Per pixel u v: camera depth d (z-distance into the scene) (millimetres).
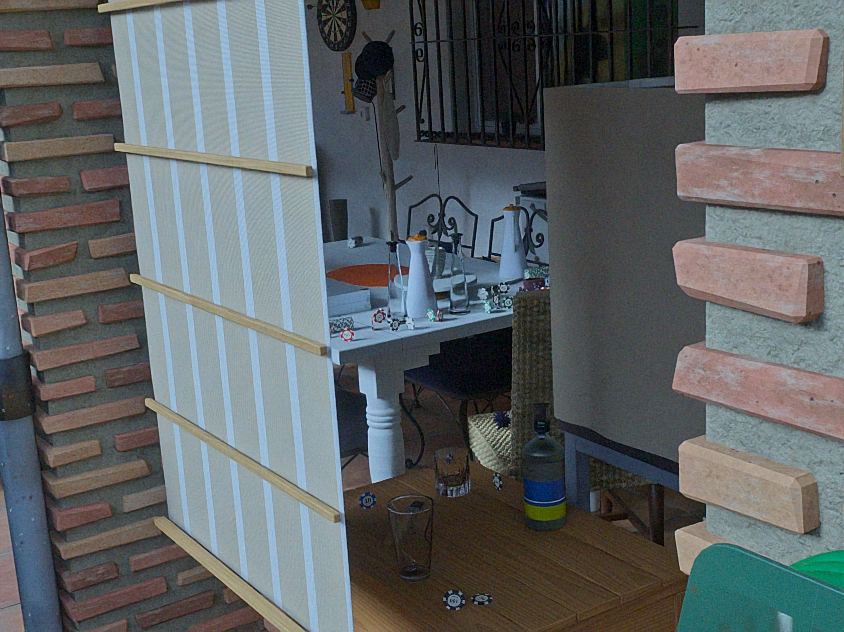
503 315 3519
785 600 542
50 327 2239
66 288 2246
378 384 3349
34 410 2266
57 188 2204
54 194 2219
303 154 1594
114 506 2389
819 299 685
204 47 1807
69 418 2292
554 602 2084
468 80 6218
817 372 701
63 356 2265
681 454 787
